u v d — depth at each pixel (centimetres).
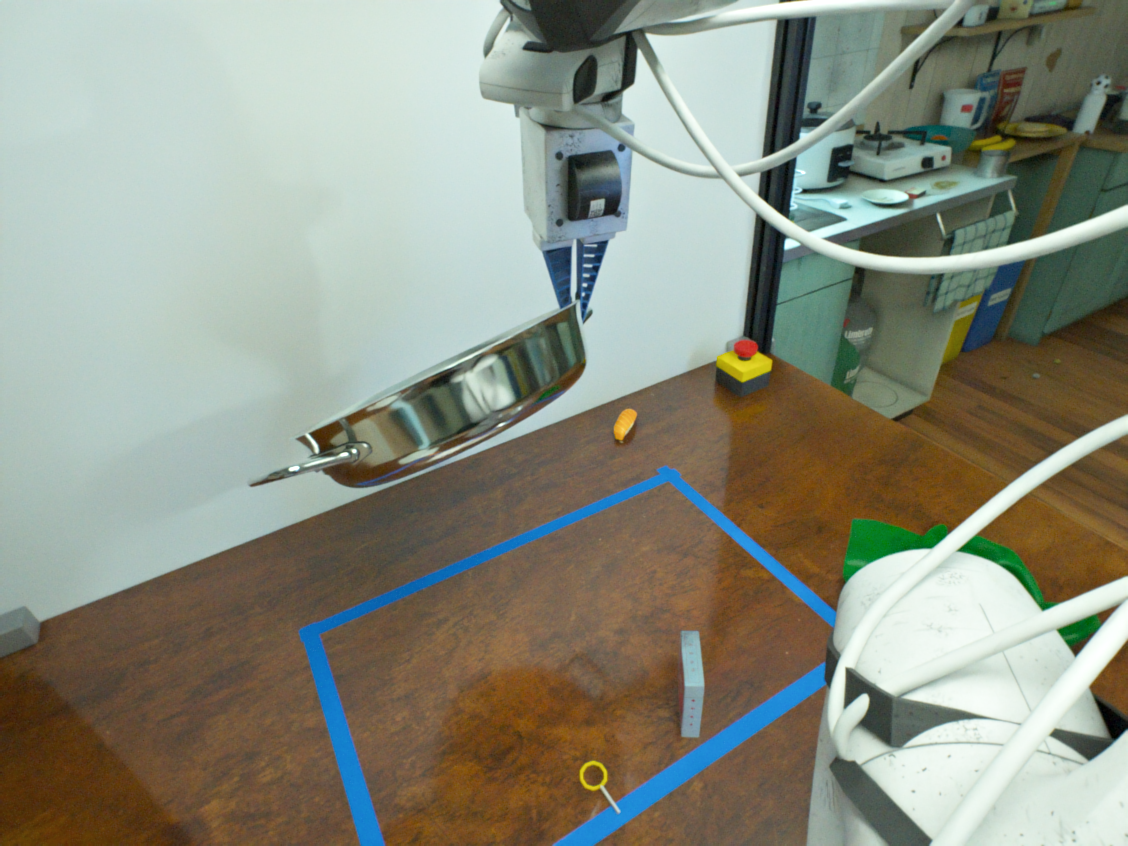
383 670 72.0
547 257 54.0
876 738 26.8
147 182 64.7
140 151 63.2
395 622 77.3
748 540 84.2
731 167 38.5
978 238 181.6
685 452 100.1
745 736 63.2
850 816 26.5
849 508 87.8
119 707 70.4
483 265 88.0
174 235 68.1
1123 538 186.8
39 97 57.7
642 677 69.2
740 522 87.0
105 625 79.9
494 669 71.2
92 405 72.0
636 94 87.1
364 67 69.4
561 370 49.4
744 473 95.1
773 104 97.9
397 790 61.2
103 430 73.9
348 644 75.2
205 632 78.0
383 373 88.3
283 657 74.3
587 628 74.7
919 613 29.4
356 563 85.6
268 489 88.0
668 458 99.2
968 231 178.1
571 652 72.3
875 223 162.4
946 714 25.2
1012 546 80.5
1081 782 20.1
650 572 80.9
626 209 50.9
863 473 93.4
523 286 92.8
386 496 96.3
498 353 45.0
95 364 70.2
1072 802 19.9
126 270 67.5
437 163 78.2
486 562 84.2
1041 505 85.8
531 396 47.3
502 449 103.9
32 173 60.0
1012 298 269.8
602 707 66.7
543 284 94.4
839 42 197.9
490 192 83.4
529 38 40.8
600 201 47.2
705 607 76.0
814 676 67.9
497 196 84.2
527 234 89.1
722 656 70.6
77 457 73.9
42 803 62.5
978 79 228.6
